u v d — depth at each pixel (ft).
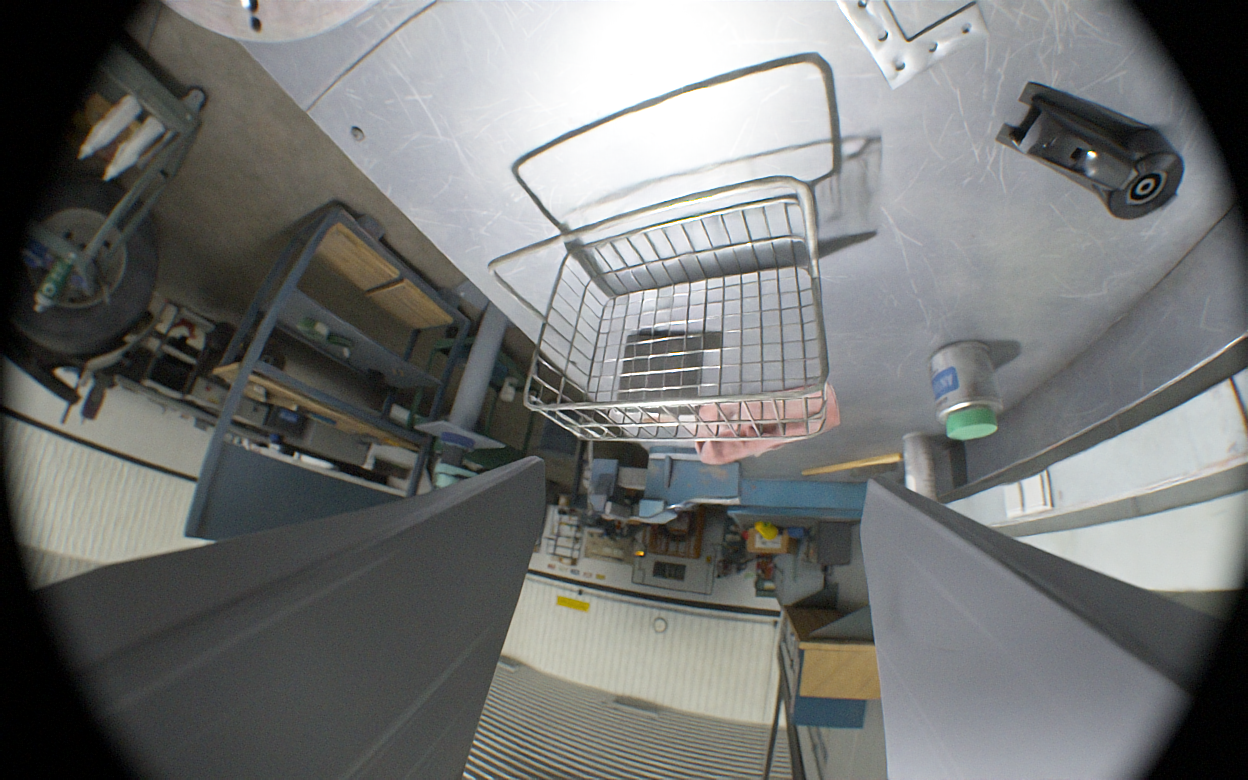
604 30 0.476
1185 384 0.513
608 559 33.315
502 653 32.410
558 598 33.185
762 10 0.409
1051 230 0.583
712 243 0.936
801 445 2.444
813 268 0.619
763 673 25.262
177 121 2.019
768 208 0.796
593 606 31.962
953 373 1.074
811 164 0.662
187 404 6.116
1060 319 0.823
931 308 0.973
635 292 1.172
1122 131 0.311
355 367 6.007
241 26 0.289
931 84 0.433
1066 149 0.363
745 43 0.467
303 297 3.804
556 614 32.652
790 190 0.735
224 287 6.673
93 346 3.258
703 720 24.190
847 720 2.959
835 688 3.025
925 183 0.618
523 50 0.514
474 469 7.834
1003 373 1.187
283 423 7.441
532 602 33.855
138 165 1.829
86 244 2.957
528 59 0.531
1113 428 0.836
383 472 10.625
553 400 11.192
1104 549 0.767
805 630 3.927
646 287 1.153
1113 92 0.271
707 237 0.907
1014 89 0.372
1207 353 0.384
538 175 0.793
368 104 0.595
